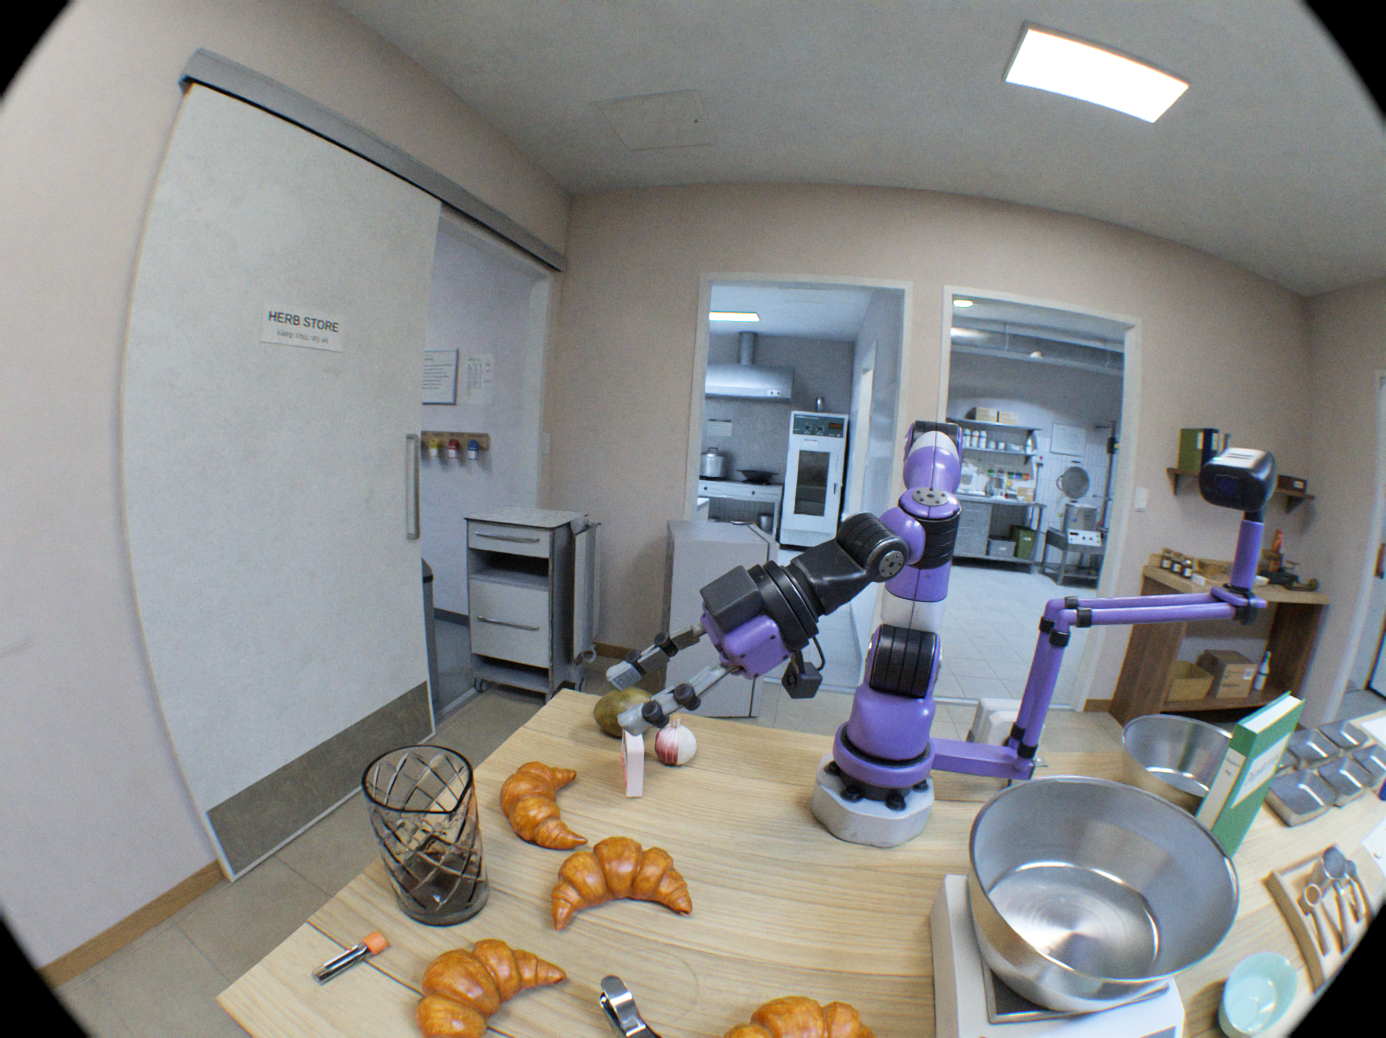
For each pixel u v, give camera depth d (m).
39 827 0.343
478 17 1.142
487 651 2.289
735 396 6.704
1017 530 5.651
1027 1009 0.206
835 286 2.405
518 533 2.175
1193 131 0.989
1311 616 1.514
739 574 0.352
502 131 1.916
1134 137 1.219
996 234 2.131
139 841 0.661
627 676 0.385
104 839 0.549
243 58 0.710
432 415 3.023
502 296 2.808
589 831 0.508
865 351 4.607
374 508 1.567
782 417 6.587
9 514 0.435
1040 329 4.240
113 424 0.709
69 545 0.608
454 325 2.910
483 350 2.879
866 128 1.753
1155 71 0.807
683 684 0.346
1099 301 2.035
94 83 0.306
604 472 2.785
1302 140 0.568
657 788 0.597
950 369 5.987
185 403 0.871
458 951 0.289
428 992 0.250
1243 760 0.250
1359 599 1.150
